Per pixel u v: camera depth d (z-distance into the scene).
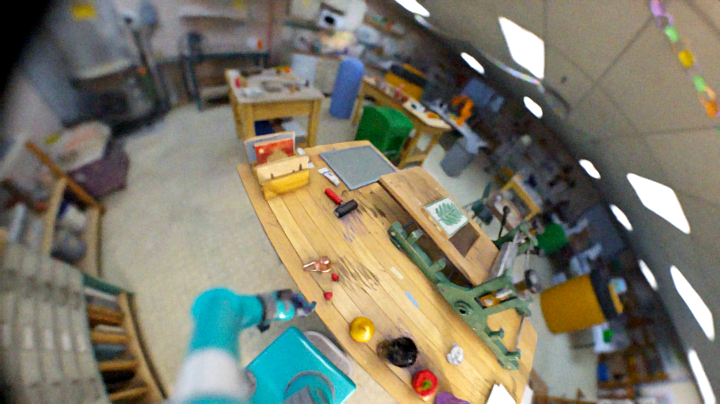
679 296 1.190
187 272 0.797
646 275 3.225
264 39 1.483
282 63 1.958
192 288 0.782
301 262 0.503
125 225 0.556
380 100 2.153
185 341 0.622
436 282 0.663
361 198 0.748
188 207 0.954
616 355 2.728
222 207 1.136
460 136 5.108
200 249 0.913
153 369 0.418
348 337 0.463
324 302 0.481
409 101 2.194
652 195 1.036
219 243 1.018
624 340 2.895
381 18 2.270
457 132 4.753
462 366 0.569
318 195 0.651
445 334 0.609
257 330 0.925
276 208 0.539
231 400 0.076
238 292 0.964
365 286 0.567
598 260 5.033
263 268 1.136
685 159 0.381
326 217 0.622
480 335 0.644
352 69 2.006
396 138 2.036
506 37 1.185
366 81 2.045
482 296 0.520
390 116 1.637
